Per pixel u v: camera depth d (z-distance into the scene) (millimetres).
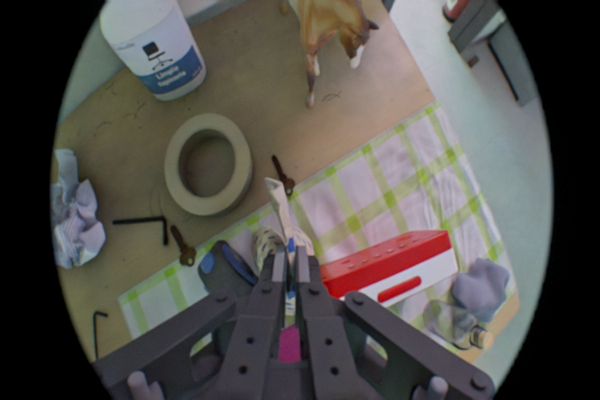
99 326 264
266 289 92
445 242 223
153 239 285
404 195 316
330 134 321
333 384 53
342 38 199
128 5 174
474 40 1247
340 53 340
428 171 323
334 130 322
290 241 125
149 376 58
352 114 327
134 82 312
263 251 212
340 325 71
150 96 311
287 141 315
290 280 126
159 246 285
